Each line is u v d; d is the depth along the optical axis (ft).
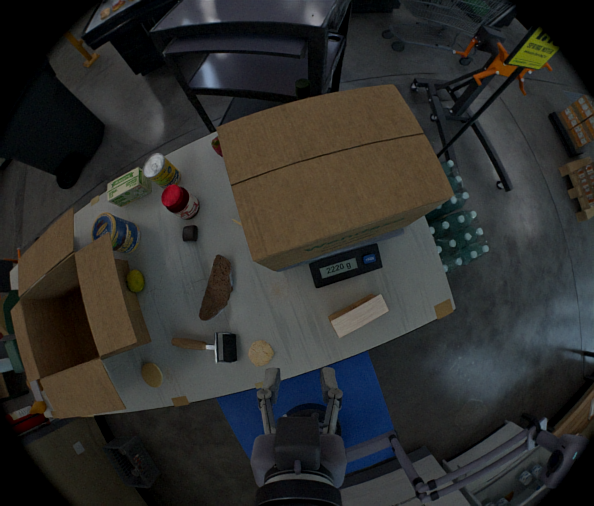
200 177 2.249
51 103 2.978
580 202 4.670
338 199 1.279
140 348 2.128
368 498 3.523
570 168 4.670
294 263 1.988
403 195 1.278
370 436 2.494
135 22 3.093
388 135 1.307
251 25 1.759
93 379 1.366
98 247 1.464
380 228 1.639
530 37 0.960
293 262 1.895
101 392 1.371
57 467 2.455
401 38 4.882
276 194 1.285
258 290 2.161
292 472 0.339
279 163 1.299
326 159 1.297
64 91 3.266
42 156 3.585
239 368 2.110
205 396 2.089
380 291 2.147
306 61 3.029
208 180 2.245
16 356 1.604
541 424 0.960
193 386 2.097
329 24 1.758
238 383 2.098
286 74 3.009
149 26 3.814
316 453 0.335
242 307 2.151
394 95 1.333
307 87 1.411
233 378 2.102
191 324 2.144
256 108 4.622
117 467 4.139
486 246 3.449
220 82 3.021
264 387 0.644
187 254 2.193
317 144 1.305
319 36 1.799
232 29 1.826
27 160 3.233
